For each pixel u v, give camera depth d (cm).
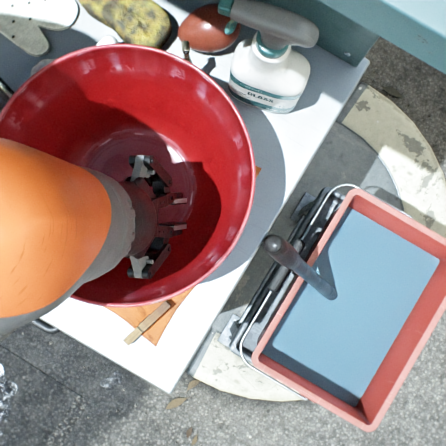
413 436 178.4
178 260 81.6
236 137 75.8
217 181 83.2
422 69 184.6
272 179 87.9
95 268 54.2
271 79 75.9
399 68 184.5
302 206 165.9
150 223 64.9
